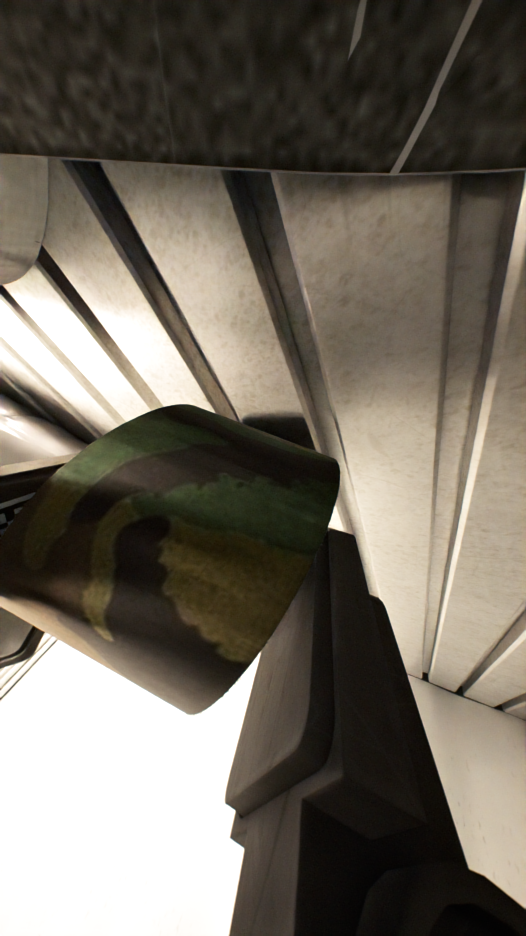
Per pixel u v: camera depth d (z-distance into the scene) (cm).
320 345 7.0
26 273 9.1
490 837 25.9
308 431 9.5
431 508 10.0
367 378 7.1
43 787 40.8
